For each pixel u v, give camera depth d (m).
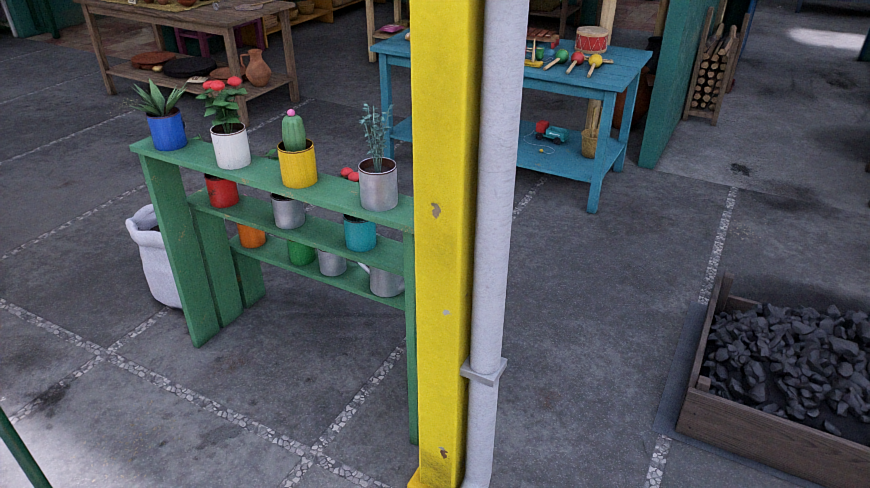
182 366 2.466
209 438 2.173
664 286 2.903
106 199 3.587
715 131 4.411
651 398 2.328
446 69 1.167
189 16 4.162
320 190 1.805
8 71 5.508
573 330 2.646
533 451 2.128
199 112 4.704
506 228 1.340
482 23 1.162
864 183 3.757
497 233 1.336
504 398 2.327
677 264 3.051
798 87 5.175
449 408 1.665
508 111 1.186
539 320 2.700
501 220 1.321
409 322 1.846
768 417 1.985
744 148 4.173
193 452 2.124
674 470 2.065
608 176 3.832
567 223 3.370
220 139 1.863
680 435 2.181
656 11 7.375
